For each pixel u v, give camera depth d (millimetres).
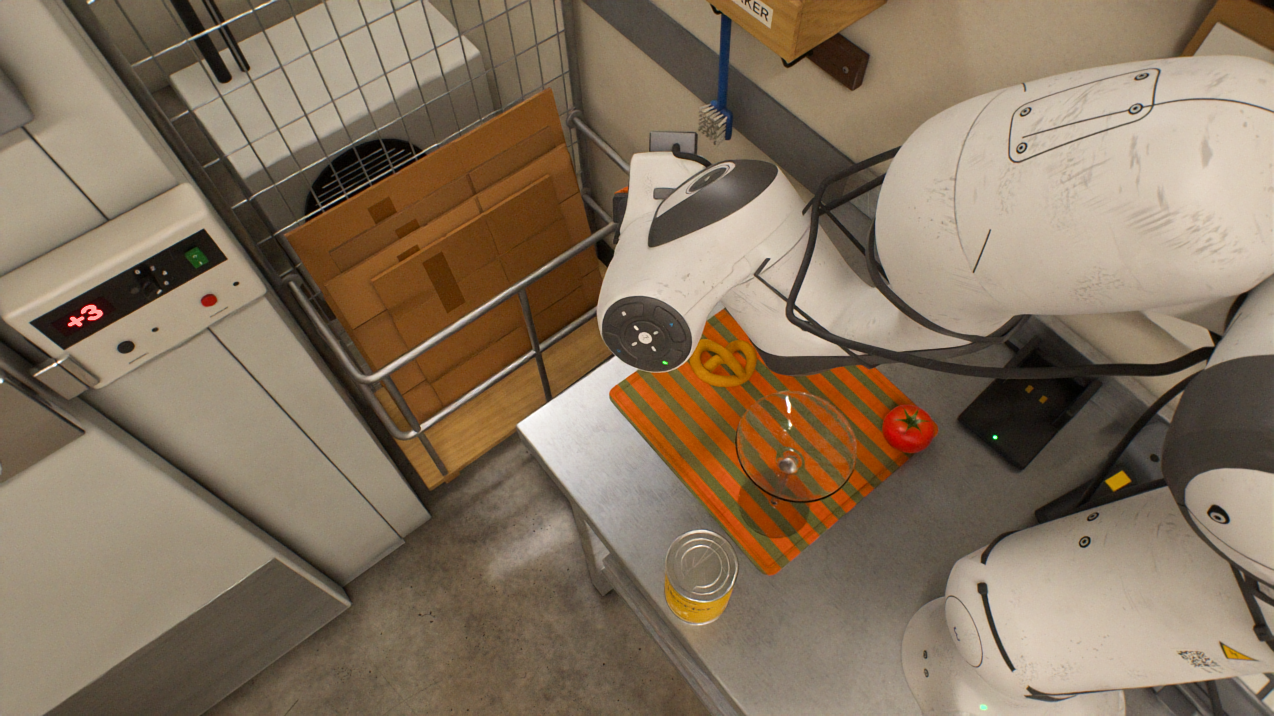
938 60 931
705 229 581
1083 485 919
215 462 1251
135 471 1056
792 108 1196
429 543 1860
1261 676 724
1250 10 619
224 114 1778
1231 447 269
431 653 1740
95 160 811
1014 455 962
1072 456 977
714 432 1000
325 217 1493
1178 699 791
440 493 1920
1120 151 302
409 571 1829
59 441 913
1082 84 330
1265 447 260
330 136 1757
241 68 1836
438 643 1750
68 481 993
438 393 1895
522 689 1700
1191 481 291
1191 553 429
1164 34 715
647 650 1733
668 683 1699
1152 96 300
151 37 2505
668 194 685
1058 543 525
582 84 1723
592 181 1987
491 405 1966
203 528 1236
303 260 1515
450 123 1953
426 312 1734
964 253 371
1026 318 459
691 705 1677
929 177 379
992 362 1043
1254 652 417
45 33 707
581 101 1744
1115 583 480
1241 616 406
